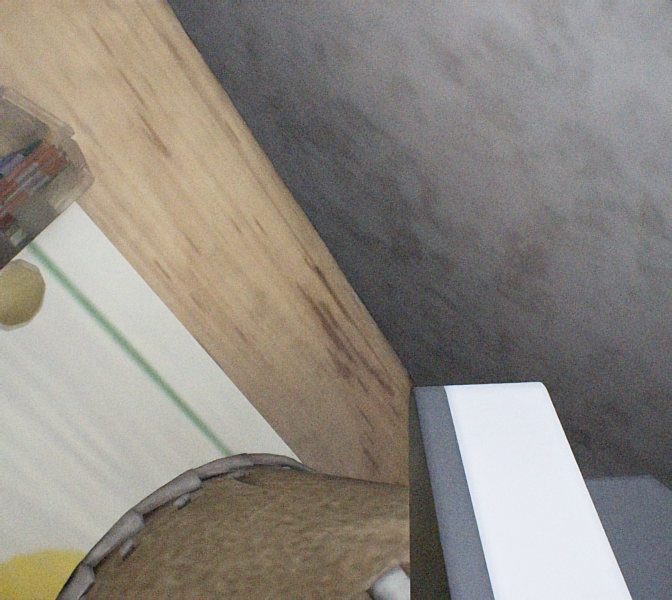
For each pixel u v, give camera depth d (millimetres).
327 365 173
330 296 170
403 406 189
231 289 155
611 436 200
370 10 141
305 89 166
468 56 136
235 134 148
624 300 160
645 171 134
